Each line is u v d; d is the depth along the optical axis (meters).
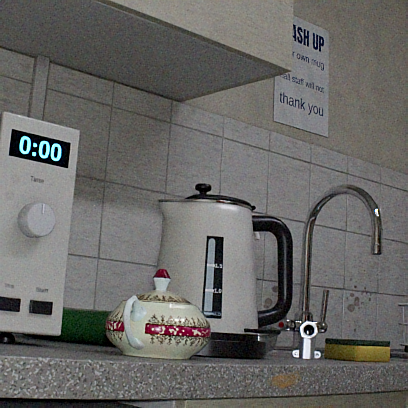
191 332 0.838
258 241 1.743
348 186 1.607
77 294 1.416
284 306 1.090
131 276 1.501
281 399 0.918
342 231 1.948
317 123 1.941
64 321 1.109
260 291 1.727
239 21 1.332
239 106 1.767
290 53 1.411
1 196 0.876
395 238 2.101
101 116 1.502
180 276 1.013
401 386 1.019
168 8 1.227
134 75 1.497
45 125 0.926
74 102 1.465
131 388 0.729
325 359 1.111
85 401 0.869
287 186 1.830
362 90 2.094
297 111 1.896
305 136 1.907
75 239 1.428
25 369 0.659
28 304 0.880
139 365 0.739
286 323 1.586
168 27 1.243
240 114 1.765
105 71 1.485
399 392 1.081
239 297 1.009
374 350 1.079
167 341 0.827
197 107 1.681
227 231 1.027
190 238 1.025
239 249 1.030
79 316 1.101
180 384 0.769
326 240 1.901
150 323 0.828
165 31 1.258
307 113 1.920
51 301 0.901
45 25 1.267
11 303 0.862
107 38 1.308
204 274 1.003
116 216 1.496
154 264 1.542
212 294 0.995
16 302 0.866
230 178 1.709
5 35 1.324
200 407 0.833
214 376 0.800
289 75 1.893
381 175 2.091
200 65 1.411
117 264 1.483
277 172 1.813
